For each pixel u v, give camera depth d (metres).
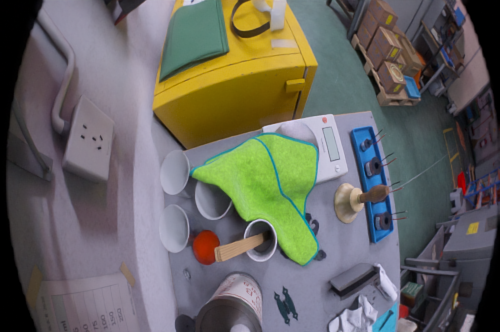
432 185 1.038
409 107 1.268
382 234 0.324
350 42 1.484
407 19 0.895
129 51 0.250
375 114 1.261
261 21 0.381
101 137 0.157
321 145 0.348
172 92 0.344
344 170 0.333
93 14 0.106
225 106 0.421
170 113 0.378
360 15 1.143
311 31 1.522
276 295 0.321
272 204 0.358
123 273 0.189
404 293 0.686
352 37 1.509
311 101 1.311
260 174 0.330
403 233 0.999
